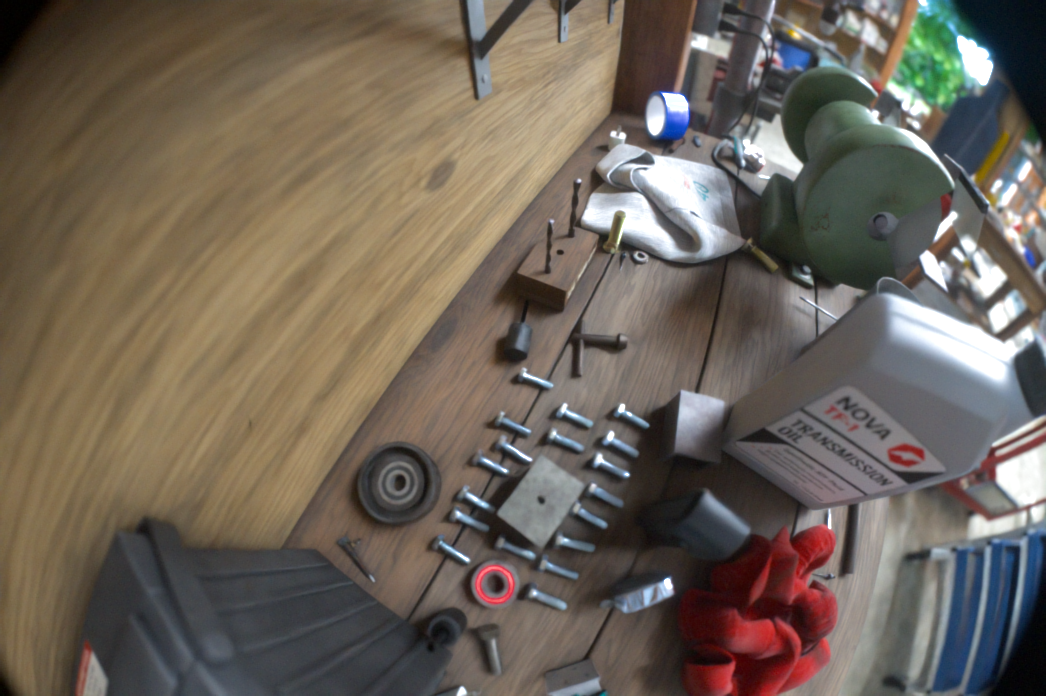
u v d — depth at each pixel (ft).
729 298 1.201
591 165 1.668
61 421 0.263
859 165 0.587
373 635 0.612
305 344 0.717
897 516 2.826
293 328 0.666
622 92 1.940
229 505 0.651
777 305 1.171
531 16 0.791
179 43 0.214
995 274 4.664
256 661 0.338
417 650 0.650
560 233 1.243
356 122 0.556
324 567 0.812
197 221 0.388
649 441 0.982
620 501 0.887
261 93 0.368
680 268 1.285
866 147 0.534
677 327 1.157
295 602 0.564
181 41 0.215
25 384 0.198
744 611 0.682
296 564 0.706
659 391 1.052
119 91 0.185
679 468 0.934
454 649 0.757
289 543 0.909
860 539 0.728
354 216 0.682
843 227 0.763
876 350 0.386
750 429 0.777
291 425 0.771
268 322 0.600
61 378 0.255
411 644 0.679
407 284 0.975
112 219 0.265
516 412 1.061
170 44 0.205
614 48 1.493
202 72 0.270
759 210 1.453
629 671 0.689
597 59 1.375
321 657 0.448
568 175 1.629
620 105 2.035
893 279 0.677
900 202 0.559
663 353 1.114
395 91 0.589
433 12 0.528
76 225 0.219
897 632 2.048
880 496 0.537
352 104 0.524
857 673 1.994
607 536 0.870
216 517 0.620
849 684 1.957
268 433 0.707
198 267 0.423
